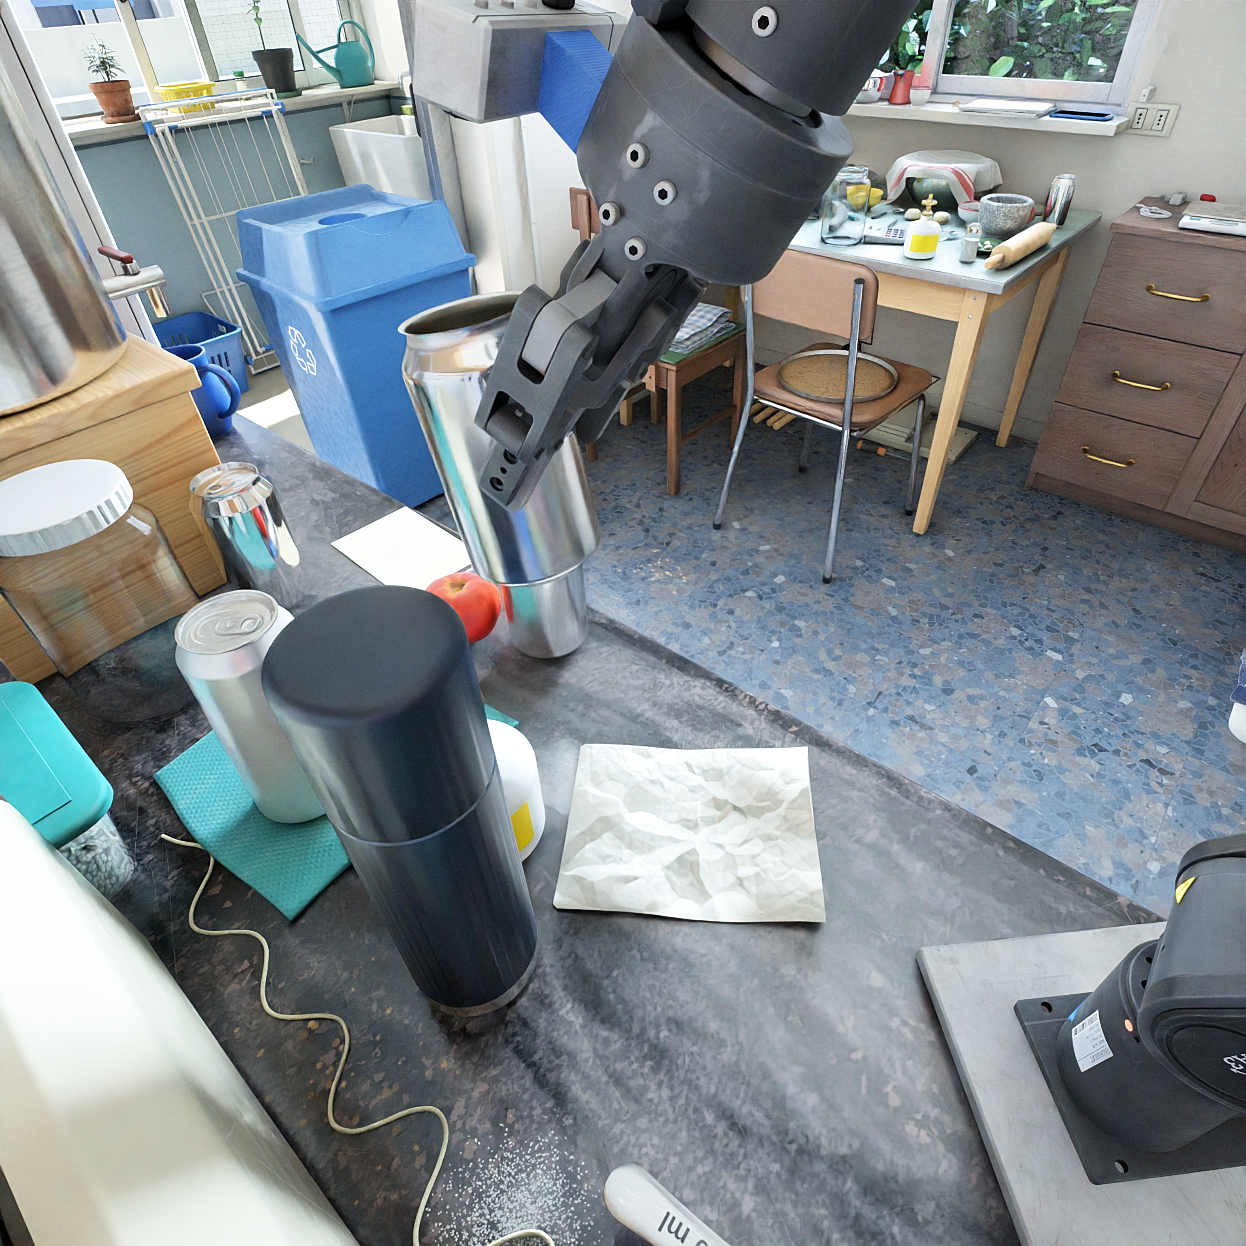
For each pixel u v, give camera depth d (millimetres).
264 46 3064
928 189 2188
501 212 2169
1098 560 2137
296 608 679
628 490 2507
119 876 469
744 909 445
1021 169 2270
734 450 2143
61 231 547
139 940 404
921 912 444
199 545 676
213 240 3017
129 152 2892
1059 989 396
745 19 186
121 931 370
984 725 1698
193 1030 349
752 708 570
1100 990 338
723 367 3235
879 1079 378
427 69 212
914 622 1967
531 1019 406
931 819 491
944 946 416
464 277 2186
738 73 201
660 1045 394
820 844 480
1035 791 1560
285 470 871
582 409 274
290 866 477
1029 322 2361
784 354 3145
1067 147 2168
